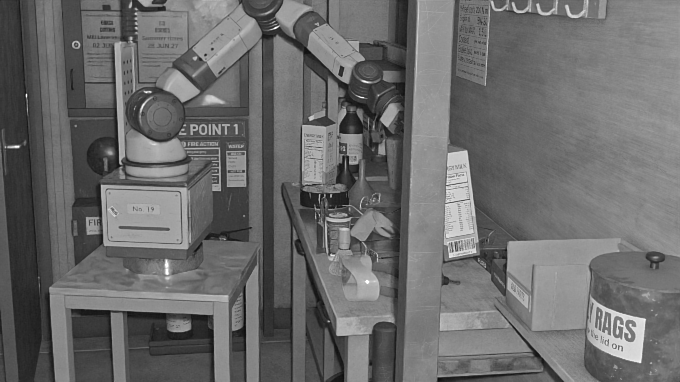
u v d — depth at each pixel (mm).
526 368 1891
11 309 2819
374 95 1867
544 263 1644
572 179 1908
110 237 1973
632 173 1638
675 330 1246
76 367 3498
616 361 1288
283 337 3834
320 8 3624
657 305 1240
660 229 1540
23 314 3103
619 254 1392
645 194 1591
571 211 1917
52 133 3567
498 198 2397
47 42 3481
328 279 1918
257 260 2273
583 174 1852
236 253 2199
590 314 1338
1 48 2813
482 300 1804
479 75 2532
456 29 2767
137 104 1938
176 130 1972
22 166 3284
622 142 1675
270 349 3705
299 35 1984
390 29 3627
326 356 3103
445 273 1972
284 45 3636
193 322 3852
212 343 3645
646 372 1266
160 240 1964
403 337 1050
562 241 1640
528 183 2171
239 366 3534
